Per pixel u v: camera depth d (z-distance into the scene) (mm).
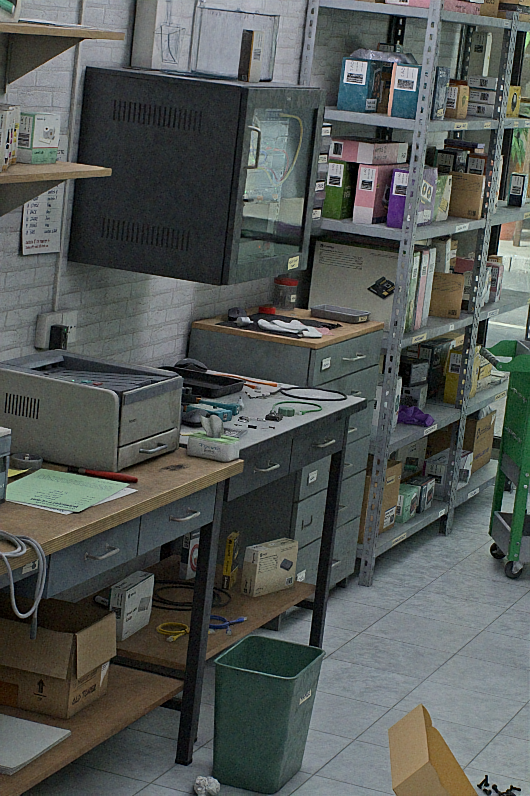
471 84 7375
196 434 4865
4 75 4845
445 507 7472
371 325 6447
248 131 5104
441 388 7724
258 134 5089
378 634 6227
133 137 5190
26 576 3997
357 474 6546
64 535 4038
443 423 7254
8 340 5088
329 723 5392
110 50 5336
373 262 6752
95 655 4690
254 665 5076
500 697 5763
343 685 5713
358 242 6824
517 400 7088
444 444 8055
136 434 4636
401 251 6542
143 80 5160
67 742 4487
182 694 5489
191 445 4855
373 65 6596
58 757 4394
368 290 6772
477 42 8077
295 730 4899
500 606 6684
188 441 4858
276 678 4779
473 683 5860
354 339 6286
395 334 6725
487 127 7127
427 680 5840
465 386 7432
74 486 4417
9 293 5052
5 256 5000
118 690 4859
